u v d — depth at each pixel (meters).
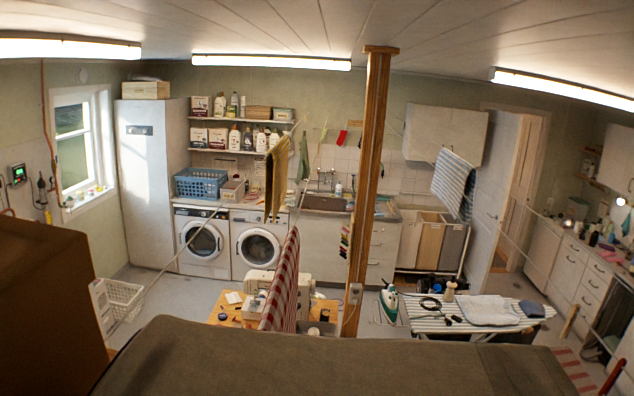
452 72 2.765
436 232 3.537
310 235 3.415
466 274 3.687
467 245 3.770
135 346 0.172
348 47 1.658
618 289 2.402
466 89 3.466
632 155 2.465
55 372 0.160
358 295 1.834
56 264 0.165
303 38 1.412
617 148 2.686
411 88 3.509
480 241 3.434
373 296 3.542
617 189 2.670
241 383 0.158
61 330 0.171
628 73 0.877
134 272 3.584
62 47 1.043
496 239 3.103
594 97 1.656
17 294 0.133
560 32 0.633
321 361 0.182
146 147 3.209
